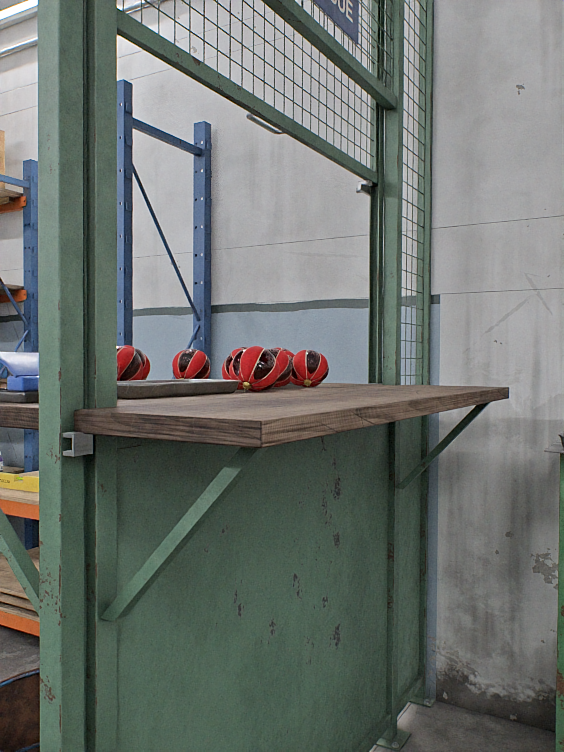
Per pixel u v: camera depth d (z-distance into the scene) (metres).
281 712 1.351
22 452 3.028
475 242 1.990
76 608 0.857
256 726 1.270
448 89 2.021
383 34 1.814
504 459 1.959
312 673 1.465
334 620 1.556
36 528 2.928
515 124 1.926
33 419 0.883
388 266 1.823
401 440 1.915
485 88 1.966
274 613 1.320
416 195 2.078
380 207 1.818
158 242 2.604
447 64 2.022
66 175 0.831
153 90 2.602
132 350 1.427
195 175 2.433
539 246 1.899
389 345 1.826
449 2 2.015
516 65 1.921
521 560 1.941
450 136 2.021
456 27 2.006
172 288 2.573
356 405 0.956
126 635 0.963
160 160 2.591
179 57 1.091
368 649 1.734
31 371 0.996
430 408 1.186
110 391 0.902
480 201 1.980
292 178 2.298
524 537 1.935
